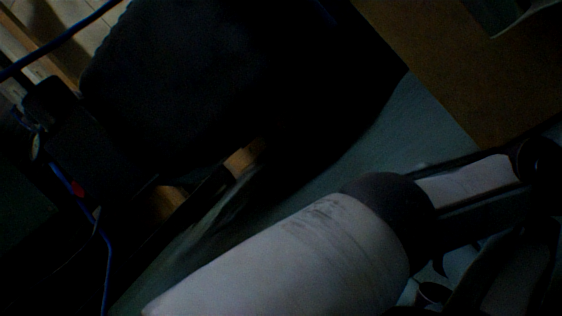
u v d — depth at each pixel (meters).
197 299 0.091
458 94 0.311
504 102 0.304
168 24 0.649
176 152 0.736
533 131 0.314
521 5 0.251
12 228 1.194
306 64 0.865
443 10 0.293
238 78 0.649
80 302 1.695
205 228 1.161
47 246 1.618
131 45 0.682
